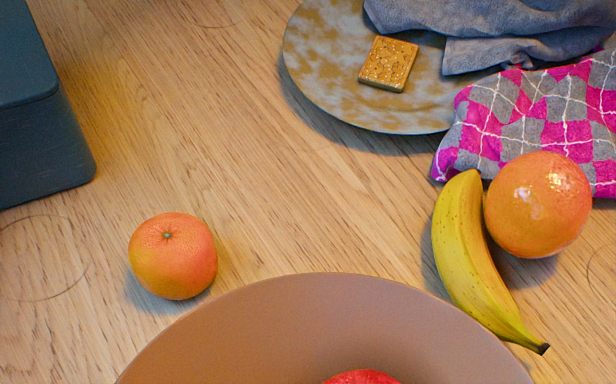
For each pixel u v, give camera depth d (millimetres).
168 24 591
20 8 457
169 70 565
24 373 435
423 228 507
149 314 460
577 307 483
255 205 507
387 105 555
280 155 531
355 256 492
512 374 377
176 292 445
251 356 404
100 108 542
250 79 566
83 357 443
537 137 526
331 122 550
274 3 611
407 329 403
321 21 583
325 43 577
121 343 449
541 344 438
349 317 406
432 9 586
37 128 445
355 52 581
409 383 416
